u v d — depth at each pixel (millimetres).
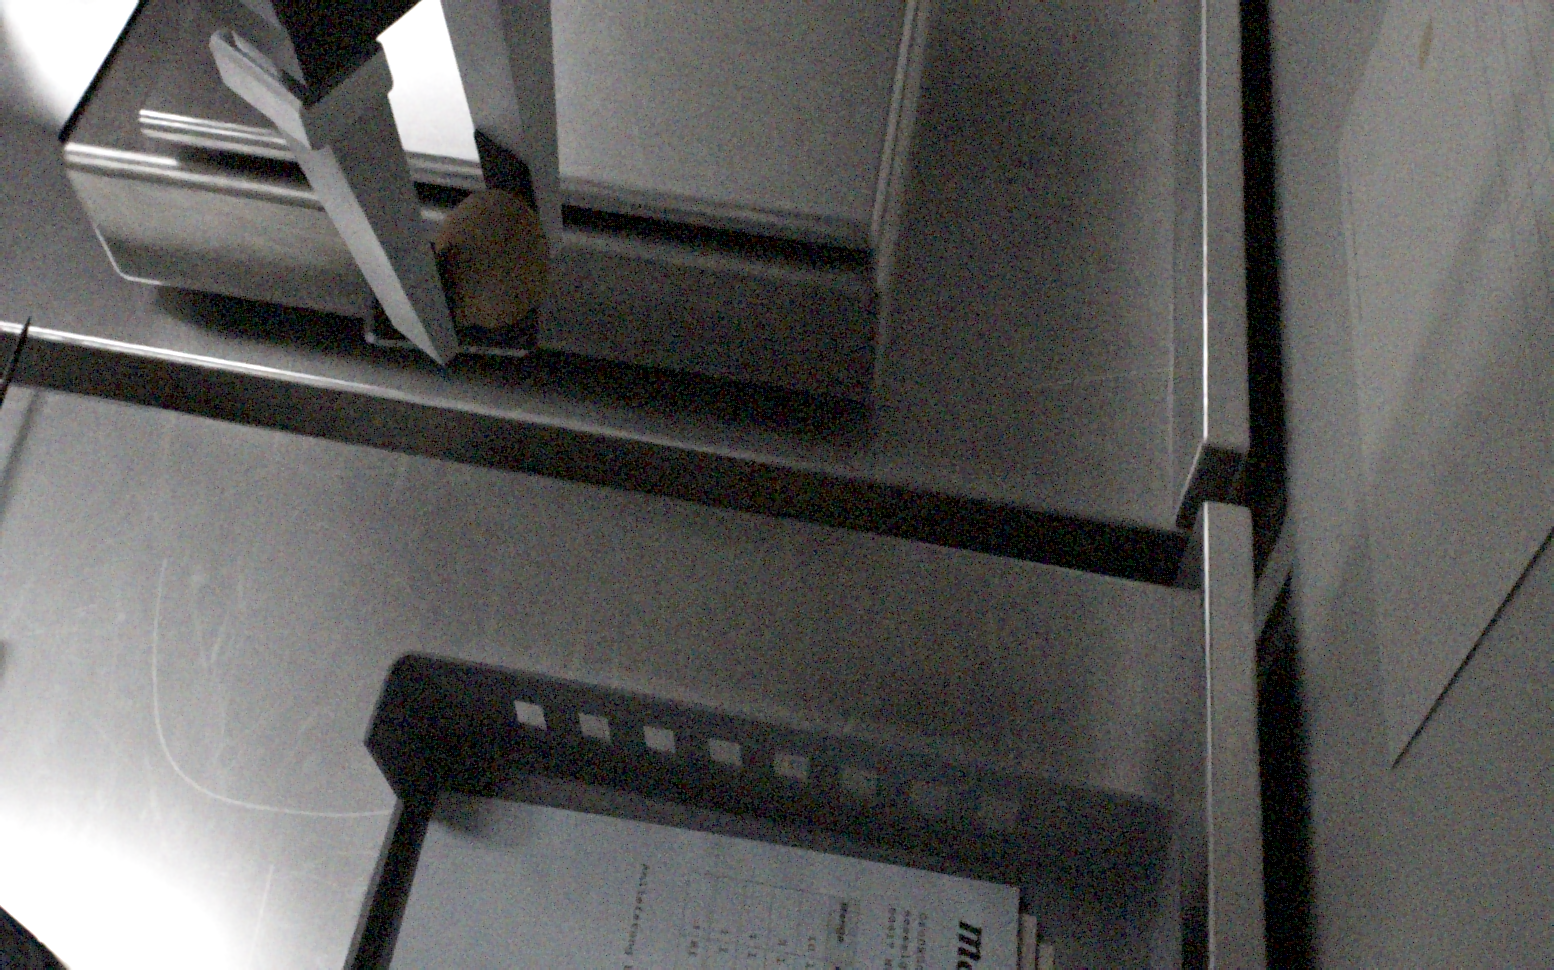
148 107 516
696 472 562
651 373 571
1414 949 335
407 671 453
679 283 511
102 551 533
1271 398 544
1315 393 481
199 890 462
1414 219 394
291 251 546
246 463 553
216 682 502
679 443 553
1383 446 398
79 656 510
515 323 408
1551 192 303
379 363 578
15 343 598
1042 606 509
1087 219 610
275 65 287
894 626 506
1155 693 489
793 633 505
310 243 540
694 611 512
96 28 694
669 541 528
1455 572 334
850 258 497
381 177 318
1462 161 361
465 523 535
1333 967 394
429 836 461
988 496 536
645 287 517
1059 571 516
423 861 457
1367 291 431
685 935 441
